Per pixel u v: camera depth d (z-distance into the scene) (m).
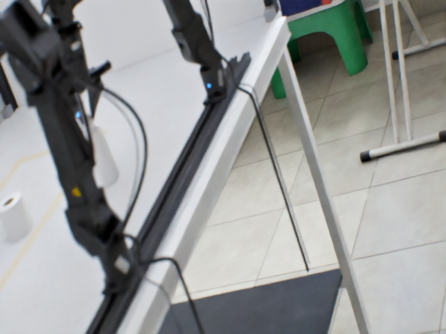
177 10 2.078
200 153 1.998
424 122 3.782
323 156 3.959
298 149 4.117
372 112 4.064
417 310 2.883
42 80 1.537
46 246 2.030
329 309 2.673
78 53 1.973
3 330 1.813
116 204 2.031
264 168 4.127
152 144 2.203
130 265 1.677
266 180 4.029
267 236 3.659
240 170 4.222
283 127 4.364
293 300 2.791
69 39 1.946
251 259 3.580
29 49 1.512
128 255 1.676
